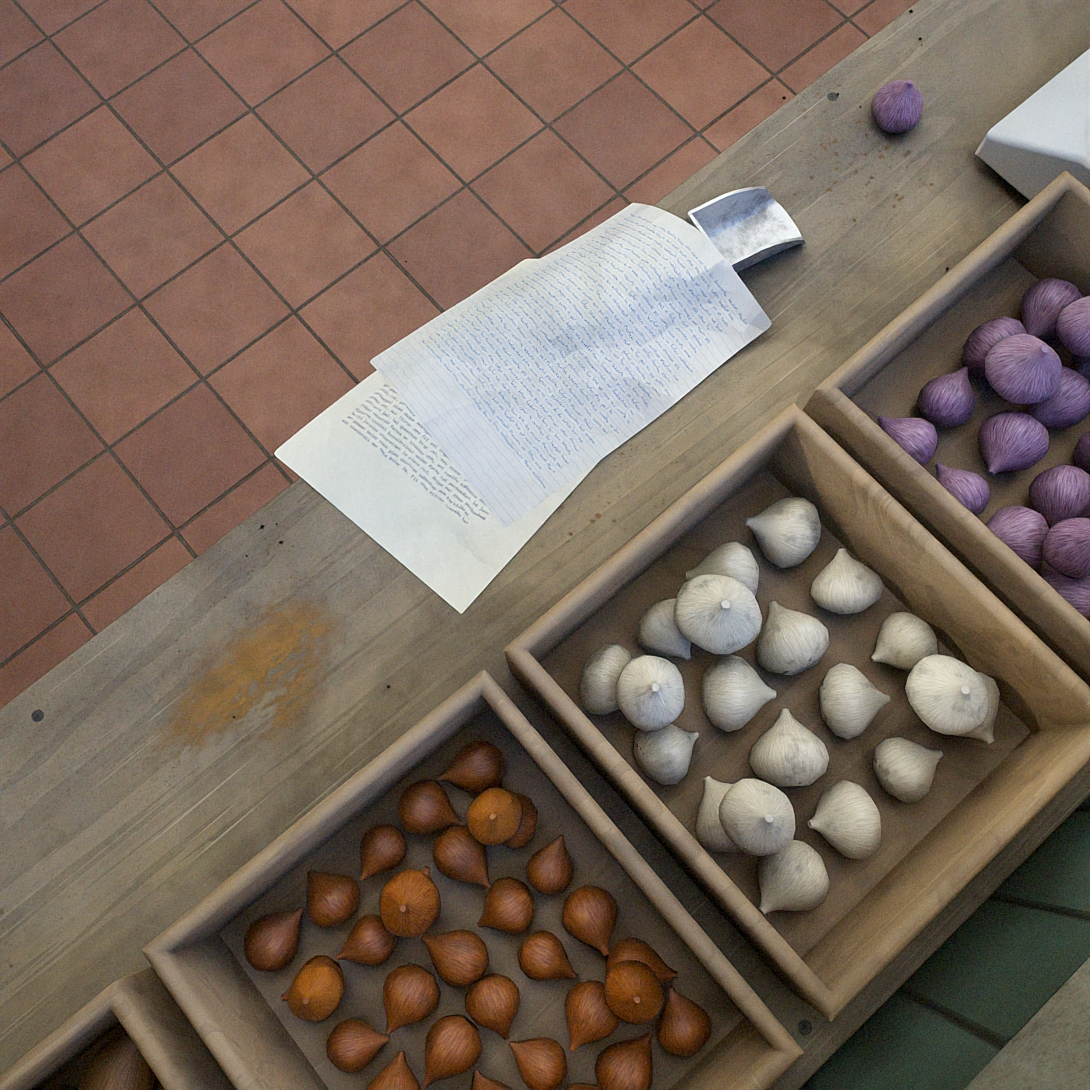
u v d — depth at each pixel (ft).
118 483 5.531
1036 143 2.645
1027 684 2.241
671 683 2.152
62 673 2.485
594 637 2.460
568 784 2.053
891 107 2.802
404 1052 2.209
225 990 2.090
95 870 2.357
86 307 5.831
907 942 1.972
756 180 2.858
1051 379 2.347
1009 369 2.361
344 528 2.583
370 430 2.653
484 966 2.180
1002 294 2.709
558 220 5.965
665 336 2.663
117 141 6.143
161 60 6.305
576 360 2.677
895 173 2.861
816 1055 2.237
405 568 2.552
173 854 2.365
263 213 5.995
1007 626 2.143
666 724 2.176
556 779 2.061
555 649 2.452
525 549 2.564
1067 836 2.316
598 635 2.461
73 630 5.306
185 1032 2.055
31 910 2.333
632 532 2.574
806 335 2.723
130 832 2.380
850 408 2.276
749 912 1.983
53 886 2.348
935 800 2.348
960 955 2.208
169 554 5.416
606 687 2.261
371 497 2.602
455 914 2.287
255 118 6.180
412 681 2.473
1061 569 2.269
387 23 6.369
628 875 2.306
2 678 5.238
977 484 2.402
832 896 2.291
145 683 2.477
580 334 2.677
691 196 2.846
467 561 2.551
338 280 5.866
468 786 2.275
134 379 5.703
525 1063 2.112
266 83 6.251
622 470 2.620
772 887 2.167
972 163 2.868
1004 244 2.402
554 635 2.245
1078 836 2.271
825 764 2.231
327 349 5.744
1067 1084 1.543
